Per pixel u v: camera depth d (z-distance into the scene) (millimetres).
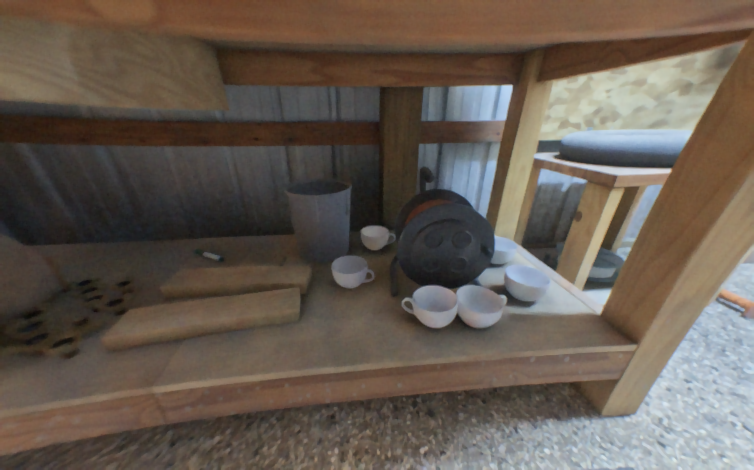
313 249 865
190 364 534
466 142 1159
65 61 375
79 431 517
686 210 495
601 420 674
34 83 339
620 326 613
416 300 645
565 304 693
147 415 522
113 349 567
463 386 588
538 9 313
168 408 521
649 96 1142
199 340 588
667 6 328
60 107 1006
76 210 1156
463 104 1129
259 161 1141
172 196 1166
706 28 356
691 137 487
